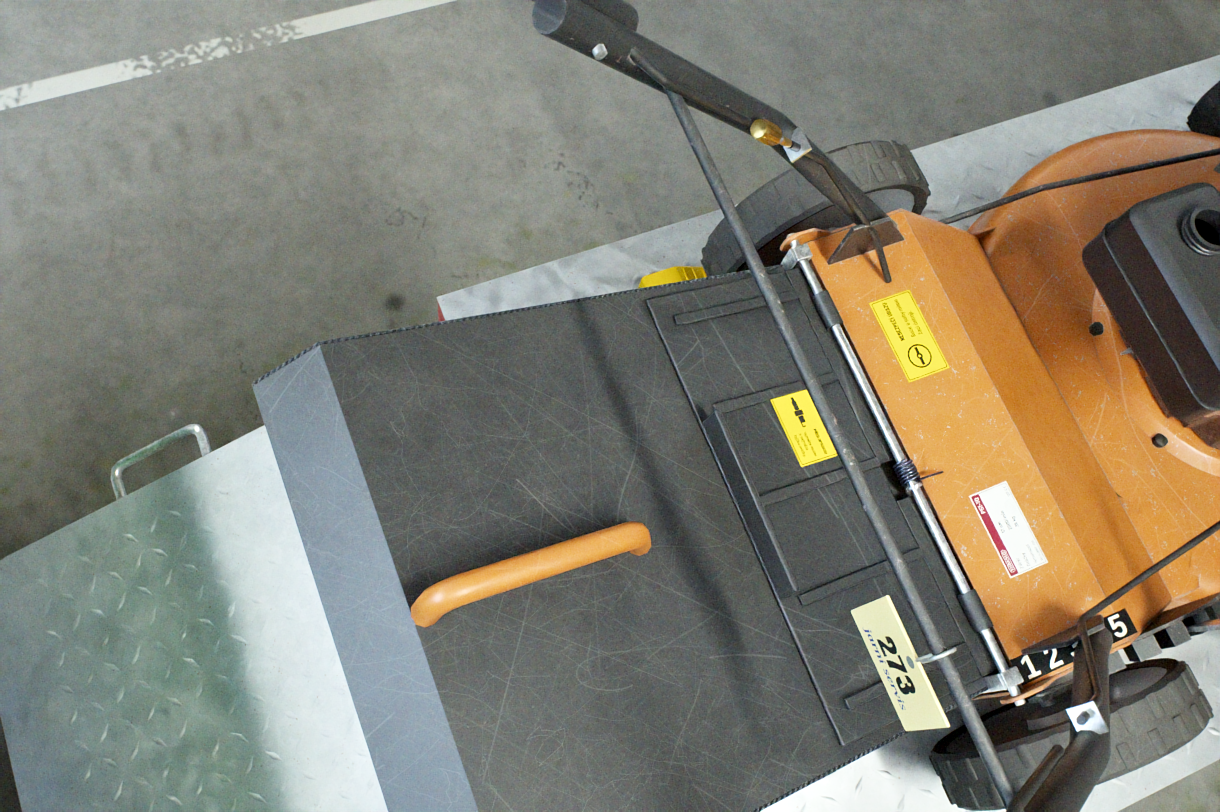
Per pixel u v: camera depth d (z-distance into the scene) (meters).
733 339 0.782
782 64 2.186
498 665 0.607
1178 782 1.793
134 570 1.122
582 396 0.711
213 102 1.992
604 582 0.659
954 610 0.756
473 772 0.575
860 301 0.838
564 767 0.598
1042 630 0.767
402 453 0.637
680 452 0.727
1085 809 0.995
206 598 1.093
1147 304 0.816
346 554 0.619
